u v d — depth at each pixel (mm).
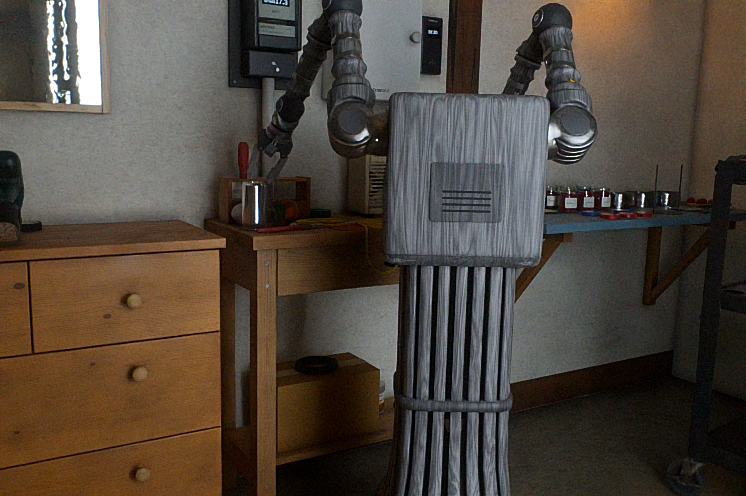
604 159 2957
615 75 2918
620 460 2486
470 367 1510
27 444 1584
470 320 1504
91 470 1665
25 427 1576
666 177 3178
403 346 1544
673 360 3396
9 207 1541
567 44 1633
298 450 2052
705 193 3201
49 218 1896
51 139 1871
